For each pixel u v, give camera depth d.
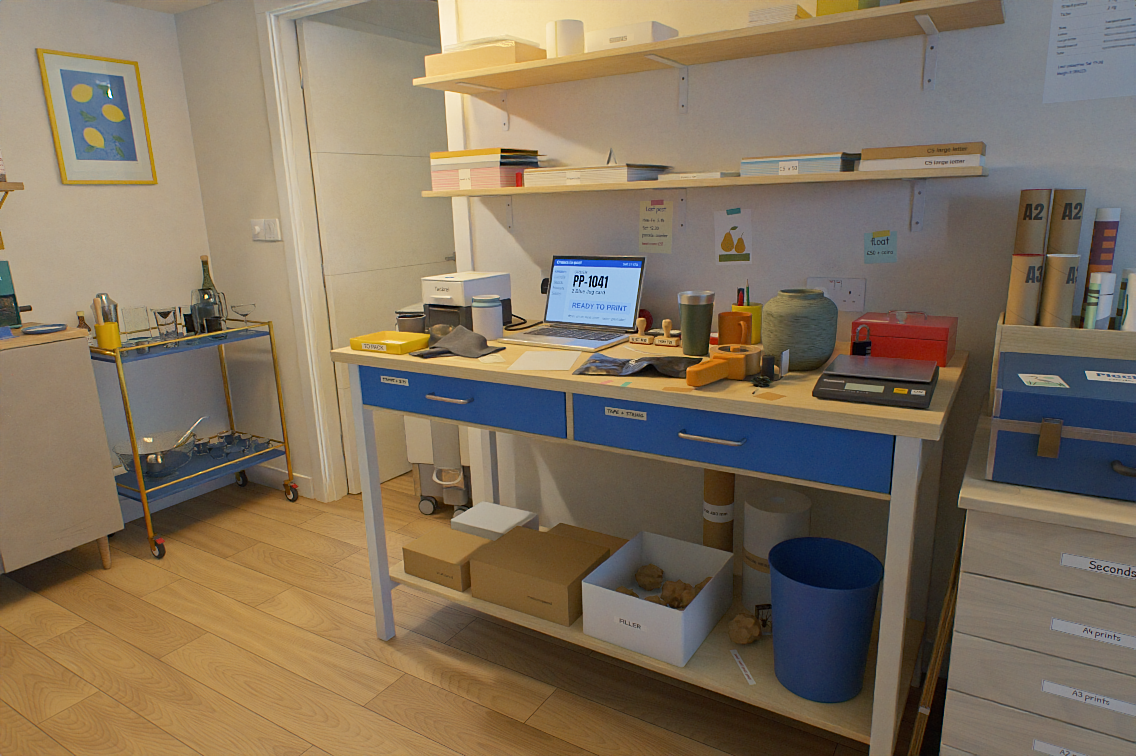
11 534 2.364
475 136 2.374
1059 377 1.231
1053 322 1.470
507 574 1.951
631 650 1.777
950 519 1.856
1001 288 1.683
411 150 3.344
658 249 2.118
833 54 1.760
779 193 1.901
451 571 2.070
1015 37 1.565
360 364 1.924
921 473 1.380
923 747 1.705
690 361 1.644
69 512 2.506
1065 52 1.525
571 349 1.875
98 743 1.804
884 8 1.459
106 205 2.907
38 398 2.389
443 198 3.549
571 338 1.972
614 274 2.058
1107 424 1.103
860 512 1.976
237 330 2.950
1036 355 1.396
